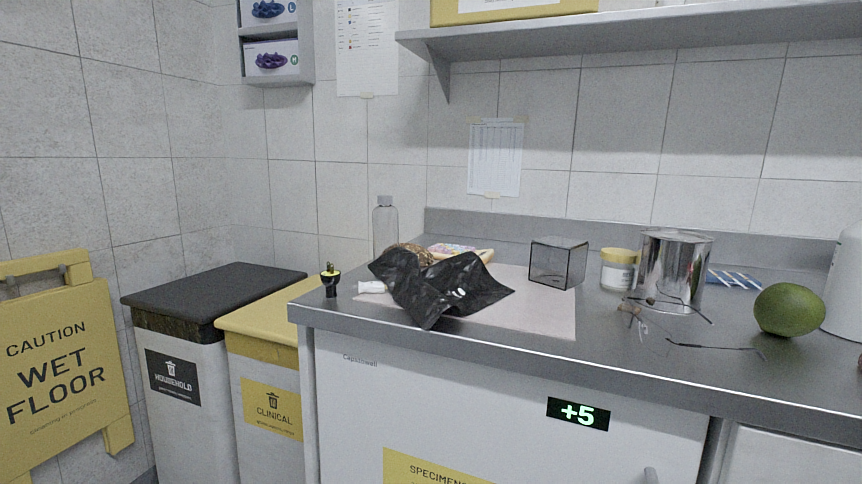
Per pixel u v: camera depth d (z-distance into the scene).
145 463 1.189
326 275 0.584
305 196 1.261
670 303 0.569
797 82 0.768
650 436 0.443
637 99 0.872
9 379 0.836
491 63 0.970
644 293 0.594
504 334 0.493
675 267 0.557
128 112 1.045
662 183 0.887
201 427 1.002
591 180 0.940
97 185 0.994
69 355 0.935
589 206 0.954
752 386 0.393
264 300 1.005
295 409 0.859
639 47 0.821
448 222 1.079
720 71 0.808
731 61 0.799
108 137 1.006
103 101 0.988
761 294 0.516
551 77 0.927
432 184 1.092
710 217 0.867
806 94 0.767
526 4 0.713
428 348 0.502
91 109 0.965
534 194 0.996
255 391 0.896
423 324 0.503
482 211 1.039
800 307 0.476
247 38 1.171
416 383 0.547
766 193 0.822
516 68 0.951
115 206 1.038
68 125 0.924
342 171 1.191
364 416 0.595
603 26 0.697
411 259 0.624
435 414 0.546
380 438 0.592
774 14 0.619
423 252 0.770
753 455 0.391
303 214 1.278
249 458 0.955
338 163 1.190
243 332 0.854
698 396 0.396
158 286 1.084
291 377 0.844
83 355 0.963
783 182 0.808
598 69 0.888
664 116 0.860
